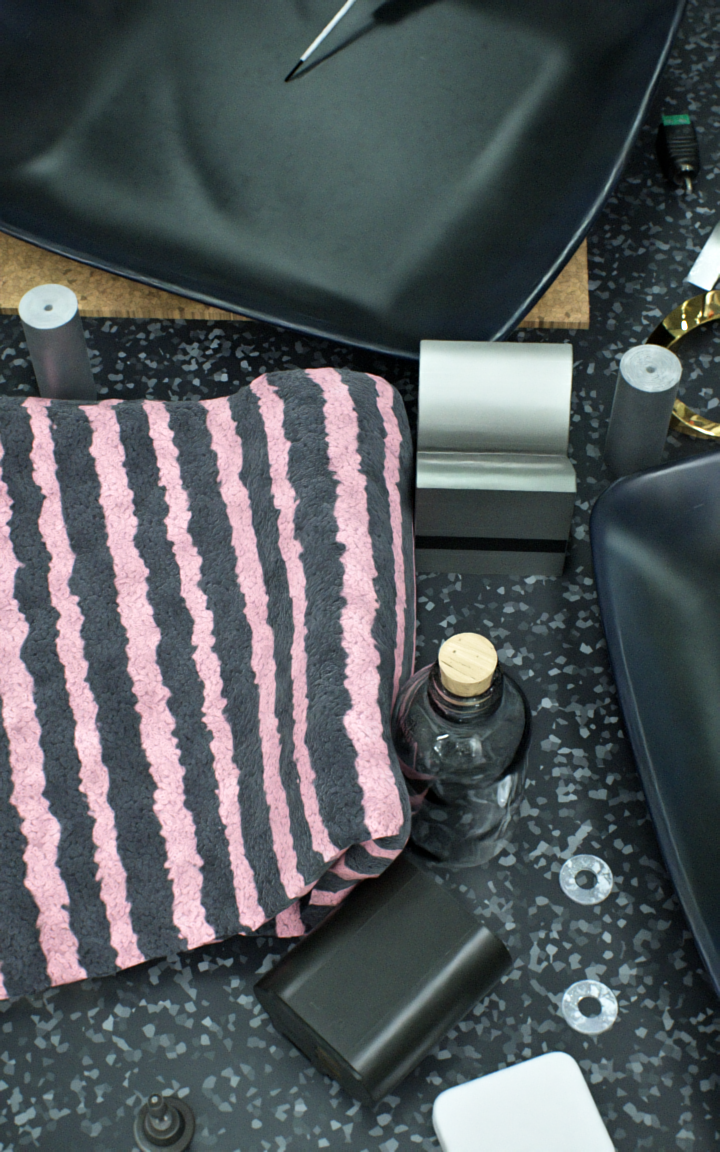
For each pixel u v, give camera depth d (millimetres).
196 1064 513
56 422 589
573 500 560
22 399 619
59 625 556
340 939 498
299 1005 488
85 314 662
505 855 545
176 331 658
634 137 658
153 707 542
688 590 576
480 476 560
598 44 710
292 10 733
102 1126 504
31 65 701
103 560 569
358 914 502
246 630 548
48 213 660
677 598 573
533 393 586
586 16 718
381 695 502
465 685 464
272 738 518
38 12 711
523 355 586
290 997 489
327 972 492
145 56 719
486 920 534
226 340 656
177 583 564
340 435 566
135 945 512
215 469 582
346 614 516
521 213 658
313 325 615
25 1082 511
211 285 633
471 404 588
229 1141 501
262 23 728
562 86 702
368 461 562
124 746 537
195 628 554
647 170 698
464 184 678
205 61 716
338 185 678
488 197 671
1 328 661
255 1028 518
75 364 614
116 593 562
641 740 531
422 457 581
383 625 520
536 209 655
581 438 629
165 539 573
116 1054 515
